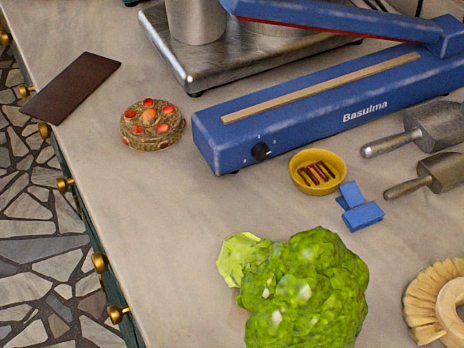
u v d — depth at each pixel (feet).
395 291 2.273
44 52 3.358
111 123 2.948
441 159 2.677
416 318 2.110
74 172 2.735
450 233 2.448
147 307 2.254
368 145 2.665
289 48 3.097
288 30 3.102
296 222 2.507
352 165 2.717
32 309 5.545
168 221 2.528
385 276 2.319
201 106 3.016
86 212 3.910
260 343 1.841
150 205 2.589
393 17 2.657
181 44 3.119
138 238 2.472
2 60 8.136
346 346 1.884
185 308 2.247
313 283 1.792
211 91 3.092
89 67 3.216
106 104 3.045
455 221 2.488
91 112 3.007
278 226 2.495
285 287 1.804
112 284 3.777
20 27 3.531
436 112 2.877
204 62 3.011
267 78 3.152
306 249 1.832
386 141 2.681
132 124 2.823
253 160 2.665
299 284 1.791
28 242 6.060
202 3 2.933
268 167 2.722
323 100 2.706
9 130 7.188
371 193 2.602
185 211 2.562
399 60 2.866
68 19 3.574
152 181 2.683
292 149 2.743
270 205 2.572
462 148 2.771
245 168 2.721
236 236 2.239
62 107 3.002
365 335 2.155
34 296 5.635
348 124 2.794
